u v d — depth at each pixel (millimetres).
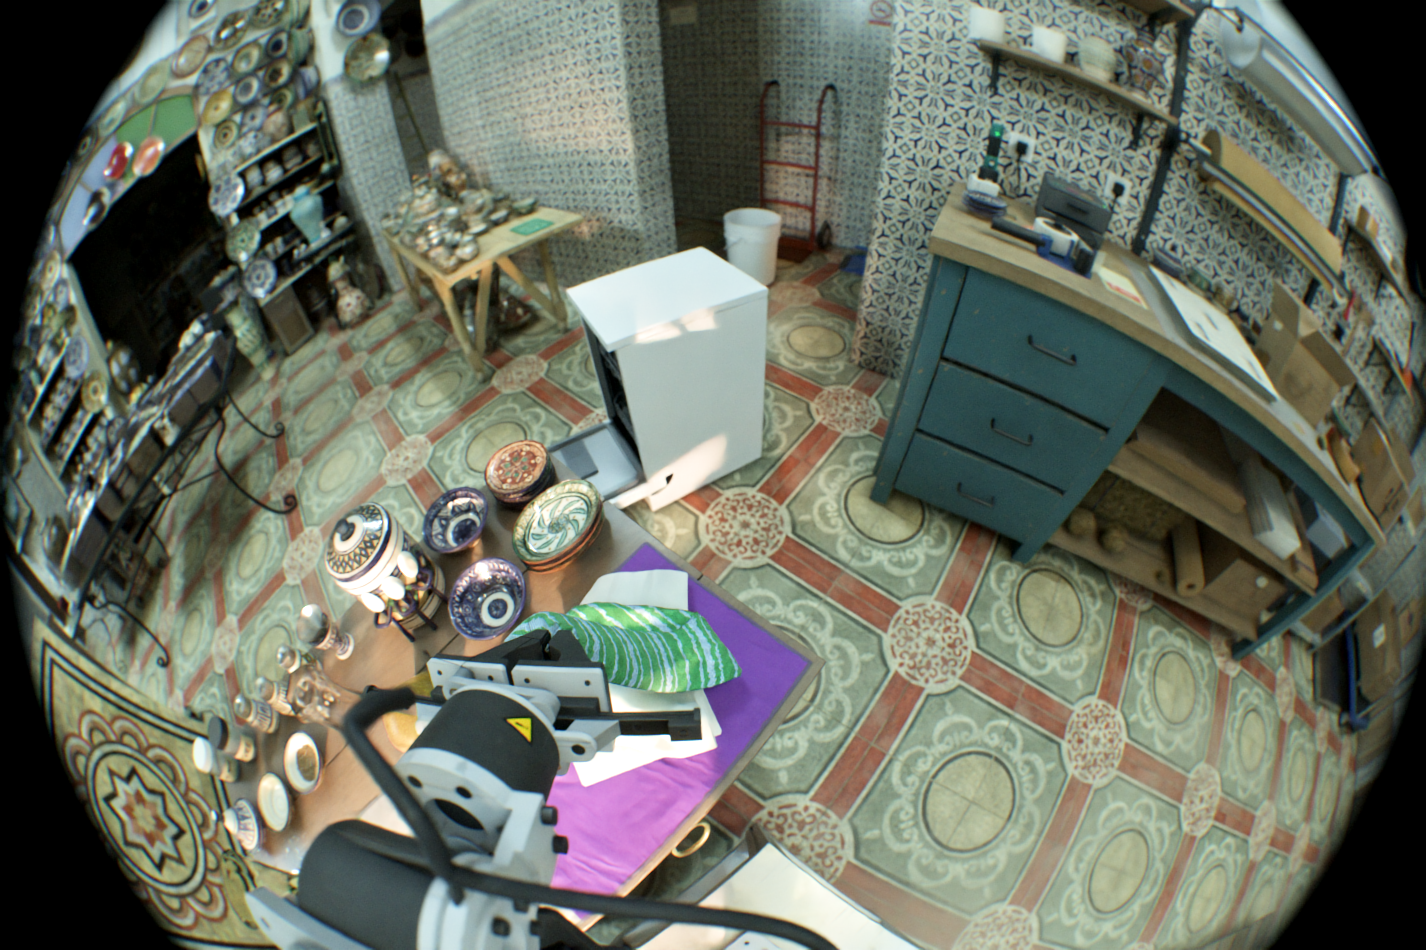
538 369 1952
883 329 1698
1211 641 911
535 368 1959
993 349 865
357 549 355
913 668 1072
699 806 339
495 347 2094
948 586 1219
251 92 1078
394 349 2227
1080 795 747
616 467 1363
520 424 1719
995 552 1278
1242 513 712
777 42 1877
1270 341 515
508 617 450
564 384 1868
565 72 1427
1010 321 799
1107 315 636
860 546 1326
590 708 172
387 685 396
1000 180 1054
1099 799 719
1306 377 399
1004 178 1042
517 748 129
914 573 1255
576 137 1685
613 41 1245
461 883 57
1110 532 1040
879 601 1207
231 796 226
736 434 1391
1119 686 923
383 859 59
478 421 1746
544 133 1731
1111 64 501
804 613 1197
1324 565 552
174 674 791
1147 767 726
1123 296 663
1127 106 617
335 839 57
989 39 660
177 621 971
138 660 717
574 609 427
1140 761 748
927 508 1402
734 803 879
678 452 1297
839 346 1982
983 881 663
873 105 1947
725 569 1295
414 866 61
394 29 2091
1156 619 1031
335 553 350
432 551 519
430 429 1733
